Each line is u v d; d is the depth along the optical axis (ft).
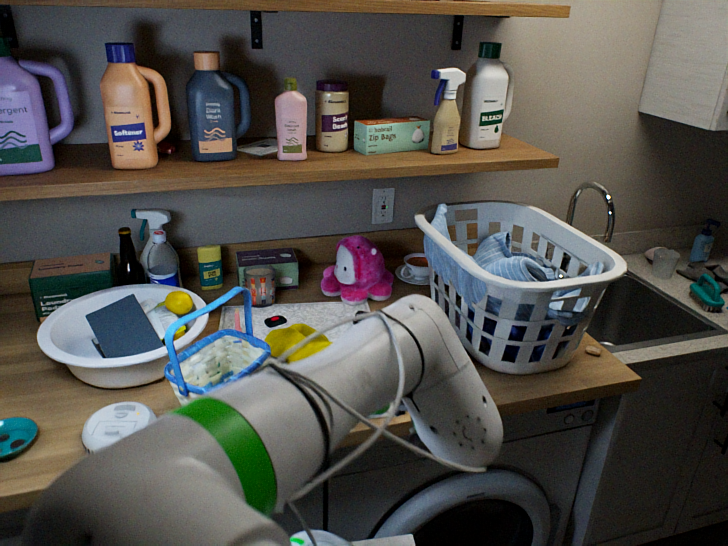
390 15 5.282
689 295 6.328
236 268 5.657
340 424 1.886
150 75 4.150
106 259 5.031
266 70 5.166
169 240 5.548
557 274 4.871
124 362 3.776
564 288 3.868
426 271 5.643
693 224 7.469
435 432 2.407
